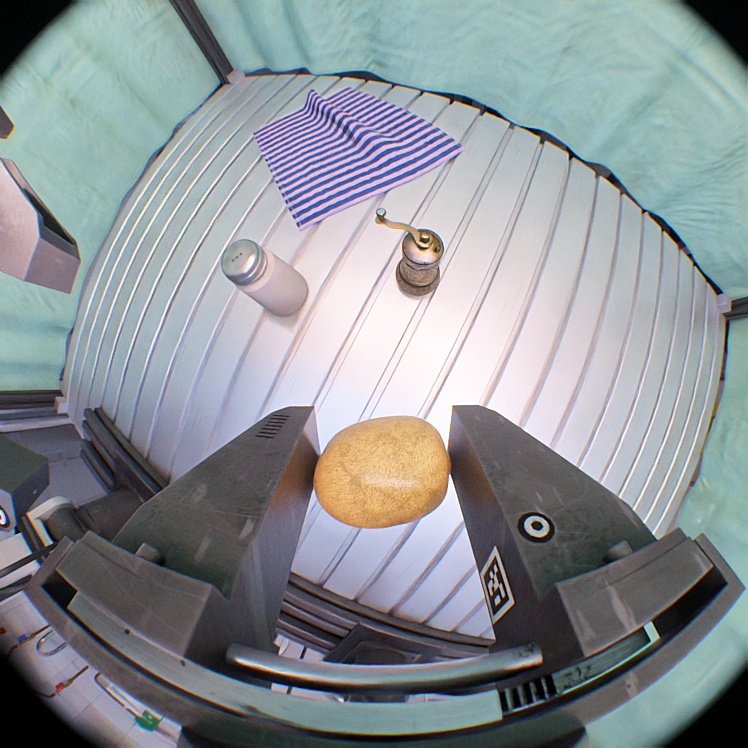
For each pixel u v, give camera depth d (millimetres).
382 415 288
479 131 293
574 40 104
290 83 323
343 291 296
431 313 289
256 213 310
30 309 219
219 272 310
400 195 296
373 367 291
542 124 274
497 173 289
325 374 294
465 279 287
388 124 301
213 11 139
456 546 276
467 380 283
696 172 134
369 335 293
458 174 292
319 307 298
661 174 191
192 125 337
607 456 265
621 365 269
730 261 178
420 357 288
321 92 316
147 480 277
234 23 189
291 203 305
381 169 298
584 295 276
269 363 299
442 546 279
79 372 333
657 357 263
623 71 102
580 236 278
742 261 153
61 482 663
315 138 308
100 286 334
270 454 68
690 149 116
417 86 300
